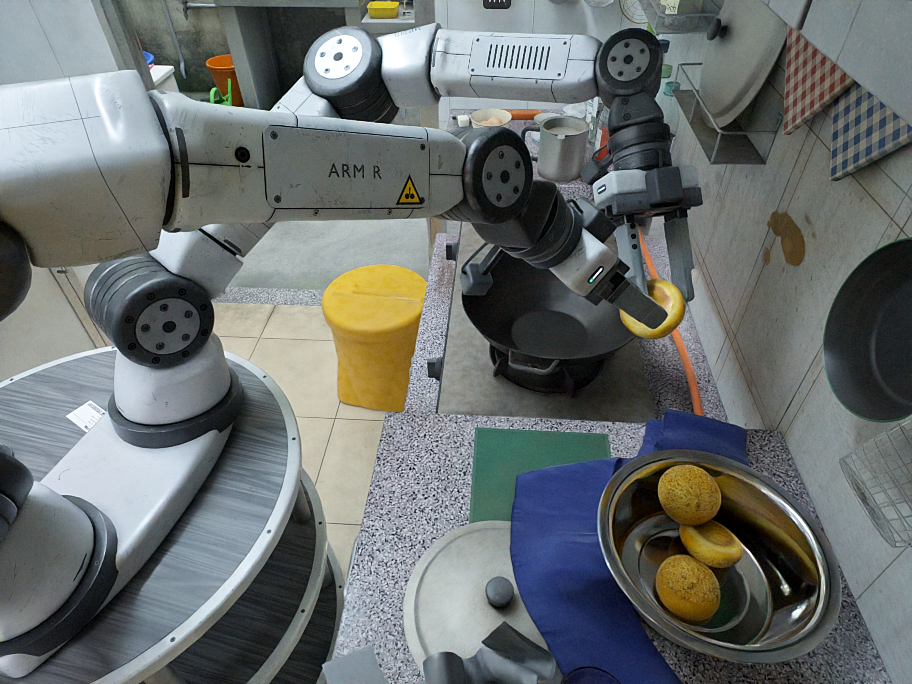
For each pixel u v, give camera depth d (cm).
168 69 230.8
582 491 82.9
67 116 28.7
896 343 63.9
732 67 99.8
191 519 75.8
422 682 62.4
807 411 84.8
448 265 151.4
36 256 30.1
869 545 70.6
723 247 118.3
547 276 117.4
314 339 236.8
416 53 73.0
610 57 66.3
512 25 174.4
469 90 74.9
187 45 424.7
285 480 80.0
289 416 88.4
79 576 63.1
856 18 18.4
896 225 67.9
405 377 197.4
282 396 91.4
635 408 102.5
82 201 28.5
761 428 98.8
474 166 42.8
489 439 91.0
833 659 67.7
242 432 86.2
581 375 110.9
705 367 122.3
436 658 59.1
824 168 83.2
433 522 81.1
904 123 64.2
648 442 90.1
